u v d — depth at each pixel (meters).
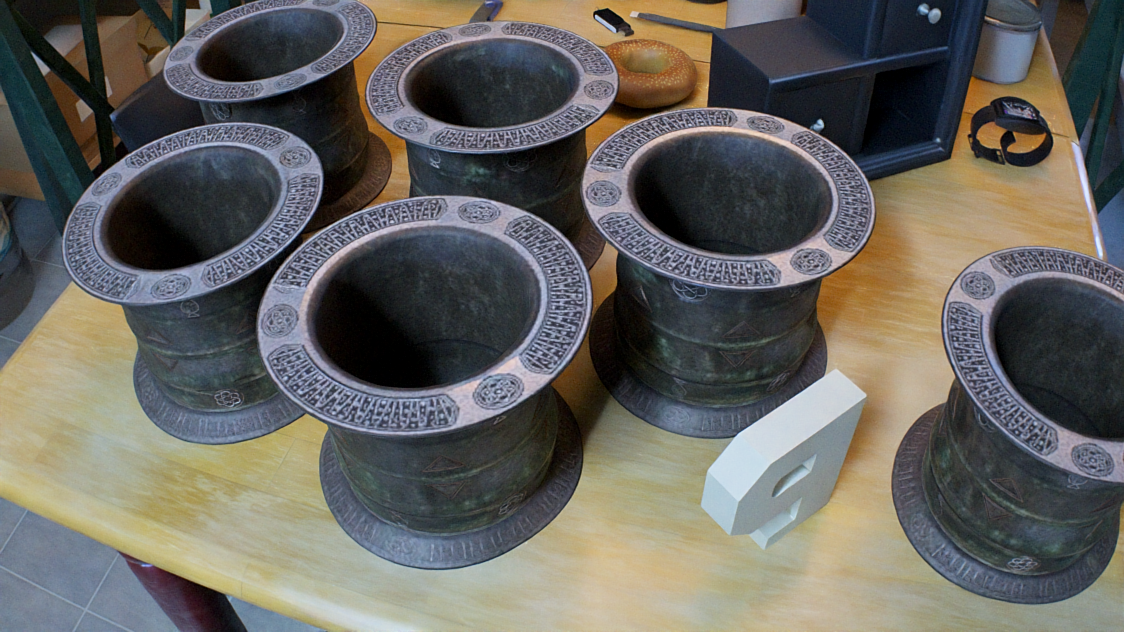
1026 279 0.494
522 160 0.618
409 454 0.472
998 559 0.492
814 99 0.718
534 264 0.503
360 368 0.562
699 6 1.019
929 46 0.728
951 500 0.501
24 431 0.594
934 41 0.726
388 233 0.526
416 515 0.510
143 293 0.494
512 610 0.508
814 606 0.504
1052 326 0.516
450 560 0.526
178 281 0.501
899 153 0.783
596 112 0.611
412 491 0.497
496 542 0.533
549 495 0.554
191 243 0.635
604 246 0.721
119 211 0.562
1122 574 0.500
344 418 0.431
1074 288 0.493
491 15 0.986
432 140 0.590
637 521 0.549
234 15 0.739
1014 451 0.444
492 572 0.525
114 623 1.275
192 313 0.528
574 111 0.612
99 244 0.527
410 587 0.518
